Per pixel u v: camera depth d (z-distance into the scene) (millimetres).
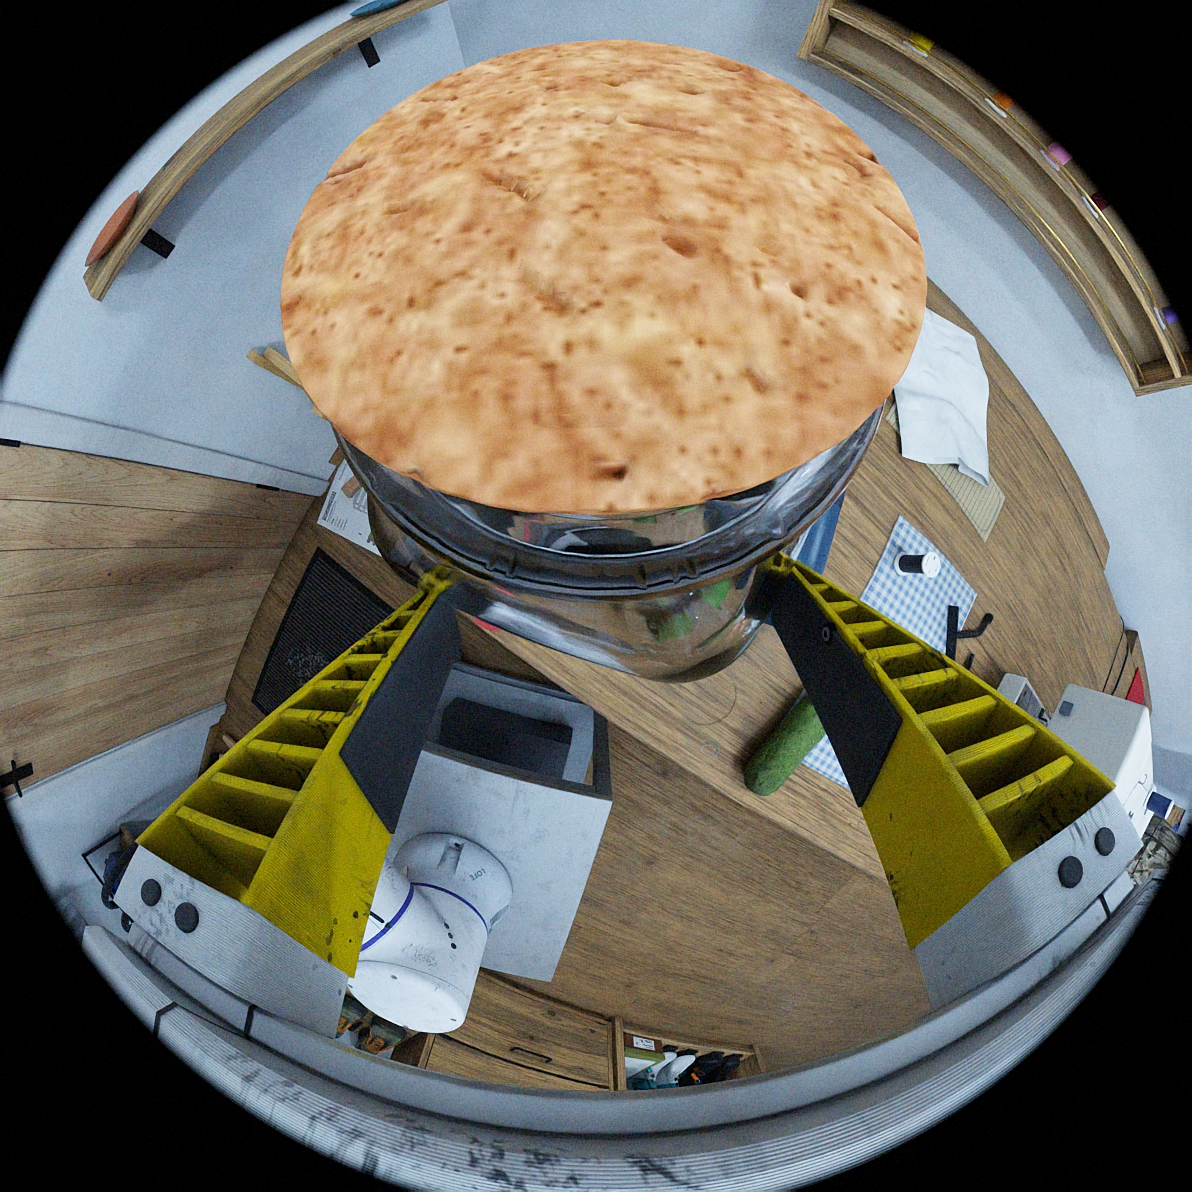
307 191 440
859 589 455
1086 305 202
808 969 1306
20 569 247
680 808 1243
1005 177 177
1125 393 250
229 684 1207
